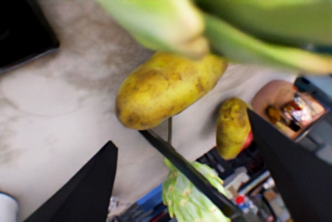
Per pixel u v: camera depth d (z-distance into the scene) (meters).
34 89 0.153
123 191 0.366
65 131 0.197
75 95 0.176
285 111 0.343
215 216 0.299
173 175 0.319
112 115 0.218
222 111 0.316
